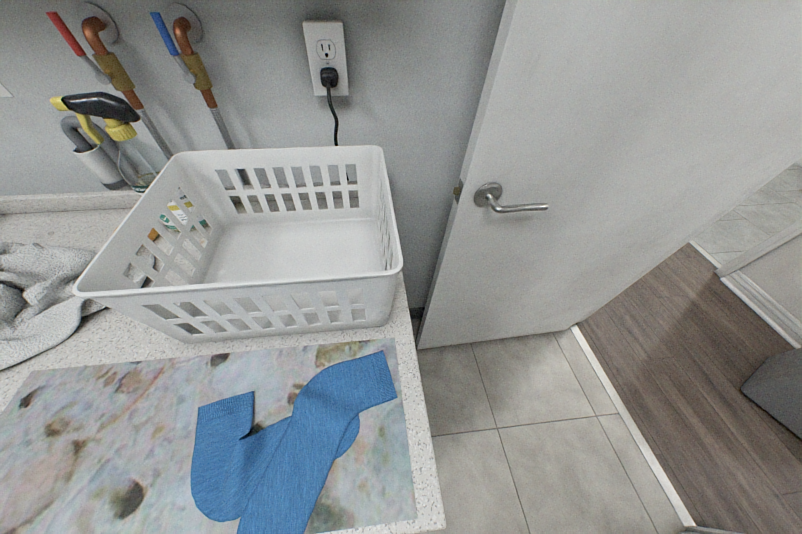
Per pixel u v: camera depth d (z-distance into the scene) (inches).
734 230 76.92
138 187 18.75
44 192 26.77
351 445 13.32
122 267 13.25
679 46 16.30
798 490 40.28
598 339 54.99
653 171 24.07
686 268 67.53
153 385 14.89
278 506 11.77
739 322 58.11
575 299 43.96
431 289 36.55
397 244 13.02
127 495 11.98
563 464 41.73
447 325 45.03
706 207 29.35
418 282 47.02
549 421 45.47
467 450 42.64
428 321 42.70
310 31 18.21
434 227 36.55
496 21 19.95
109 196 23.16
